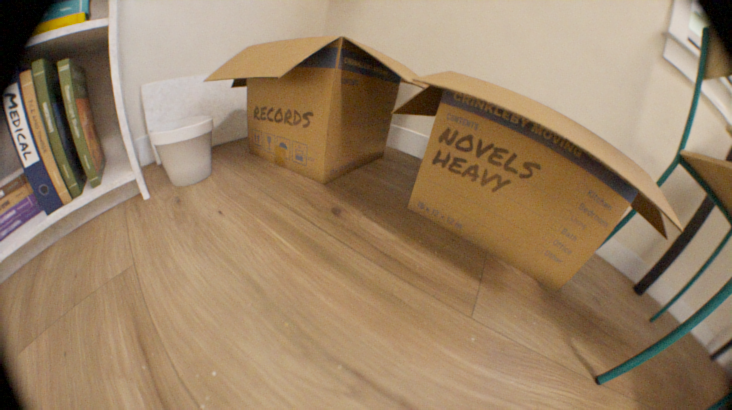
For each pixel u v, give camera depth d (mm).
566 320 292
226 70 314
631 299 379
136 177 278
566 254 309
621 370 150
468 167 363
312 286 273
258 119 490
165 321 169
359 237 372
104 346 103
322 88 364
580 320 294
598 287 395
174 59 345
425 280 322
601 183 224
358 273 308
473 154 346
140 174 284
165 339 154
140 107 335
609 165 131
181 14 263
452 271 349
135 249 222
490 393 189
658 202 106
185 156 340
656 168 308
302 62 347
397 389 188
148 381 111
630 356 214
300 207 408
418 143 810
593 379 190
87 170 171
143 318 157
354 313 255
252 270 269
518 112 172
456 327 262
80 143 137
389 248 365
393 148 875
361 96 445
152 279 201
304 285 272
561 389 185
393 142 866
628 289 422
